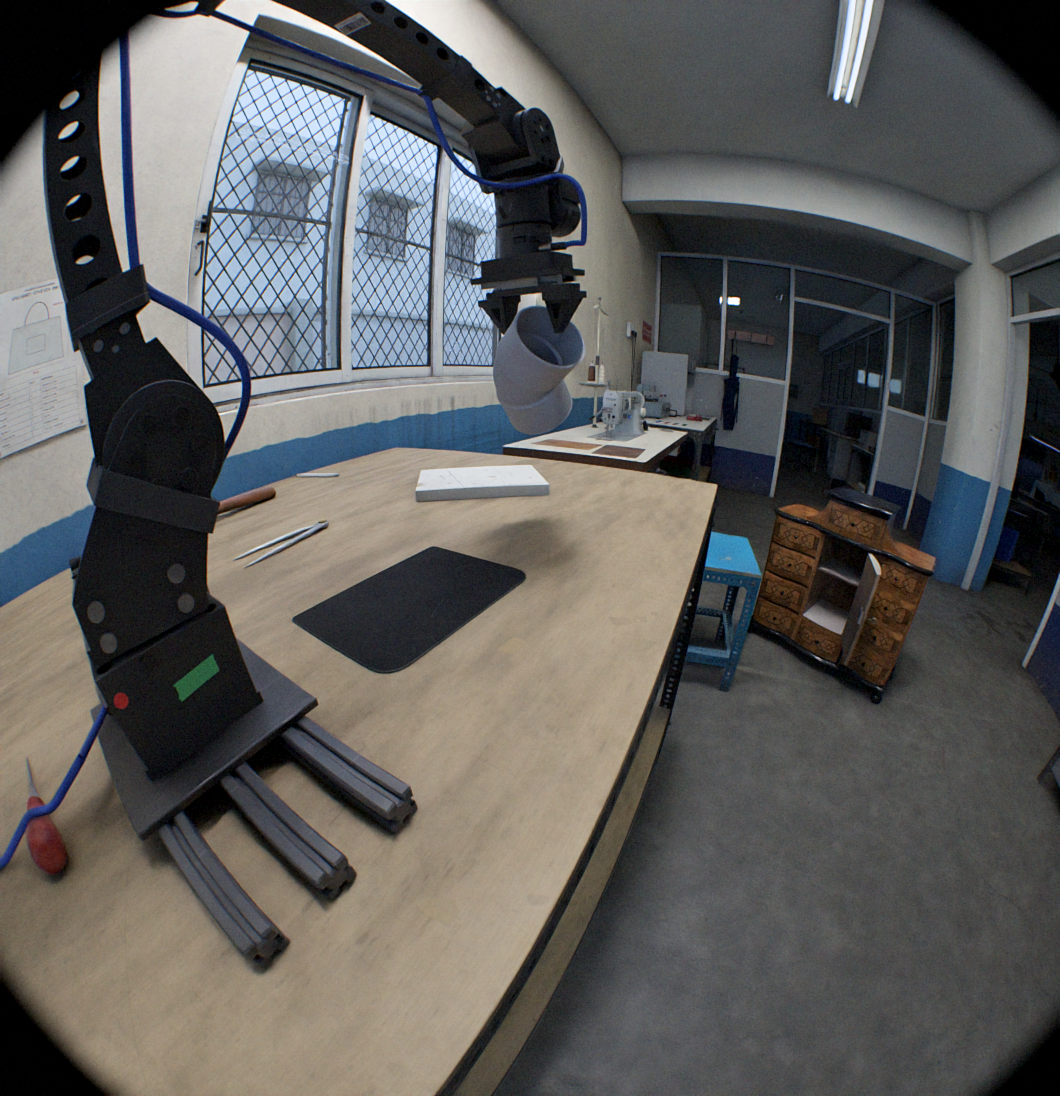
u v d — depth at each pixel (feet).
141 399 0.390
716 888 2.586
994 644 5.241
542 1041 1.543
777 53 2.322
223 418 2.304
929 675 4.730
